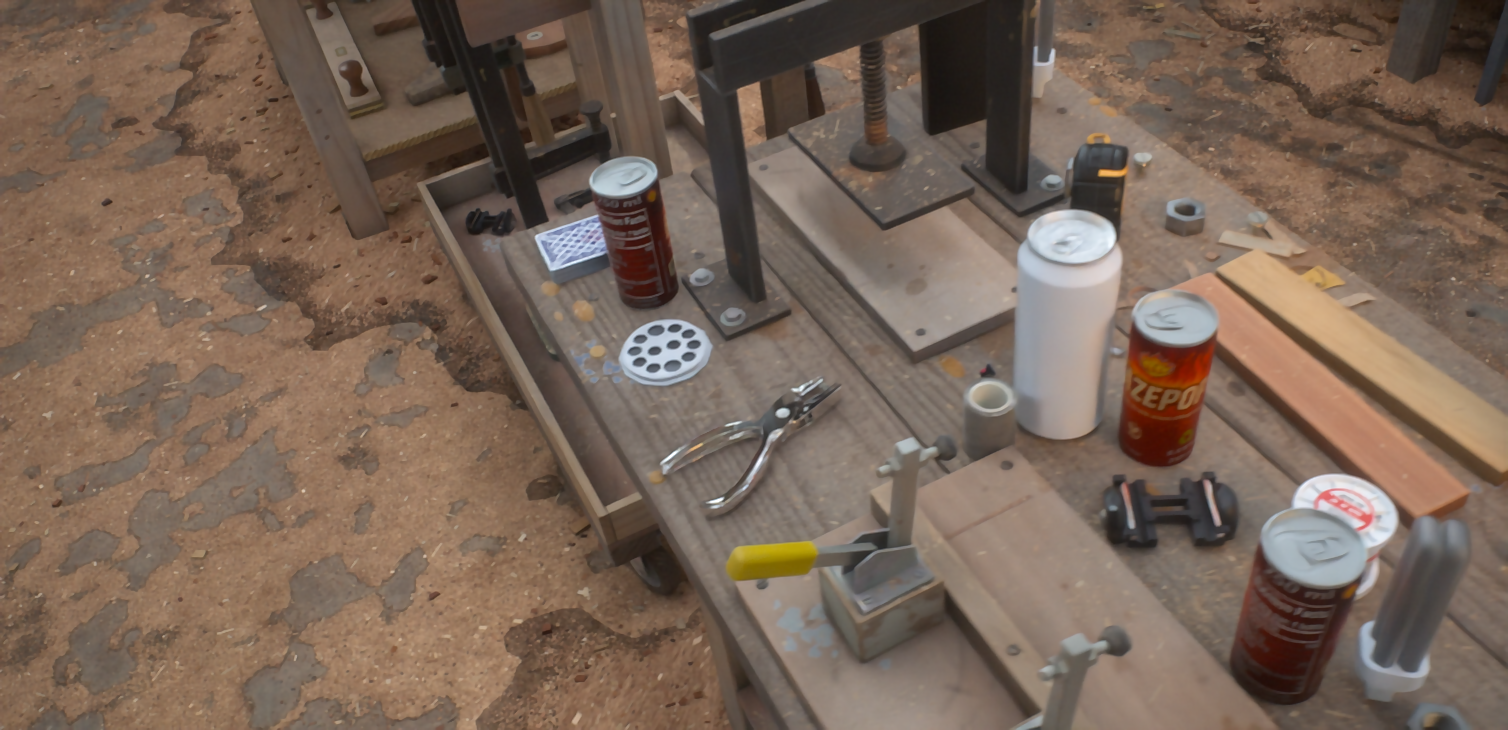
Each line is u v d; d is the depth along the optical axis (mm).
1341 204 2294
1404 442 840
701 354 986
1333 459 853
